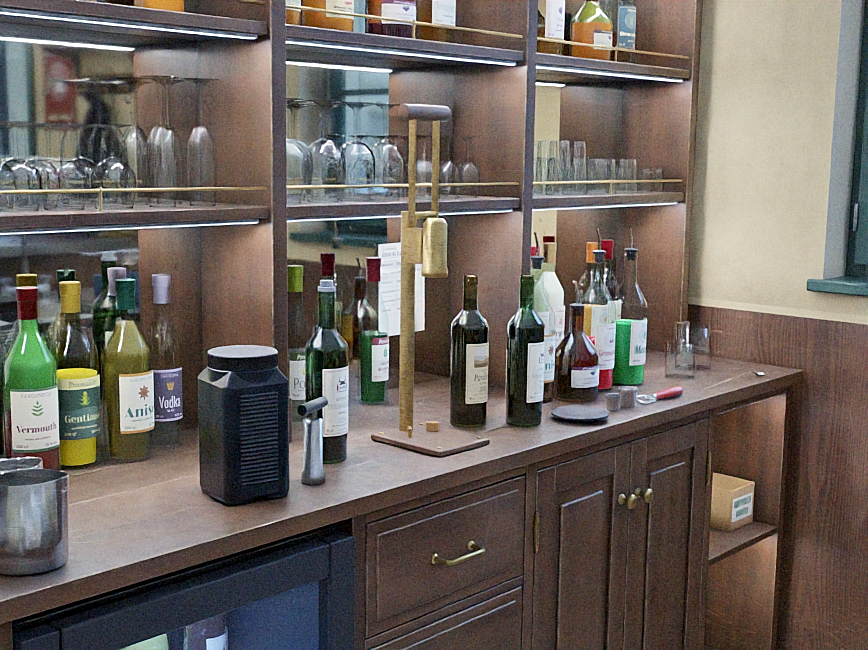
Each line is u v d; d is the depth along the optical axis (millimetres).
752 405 3013
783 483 2992
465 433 2186
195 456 2042
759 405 2999
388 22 2324
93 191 1806
